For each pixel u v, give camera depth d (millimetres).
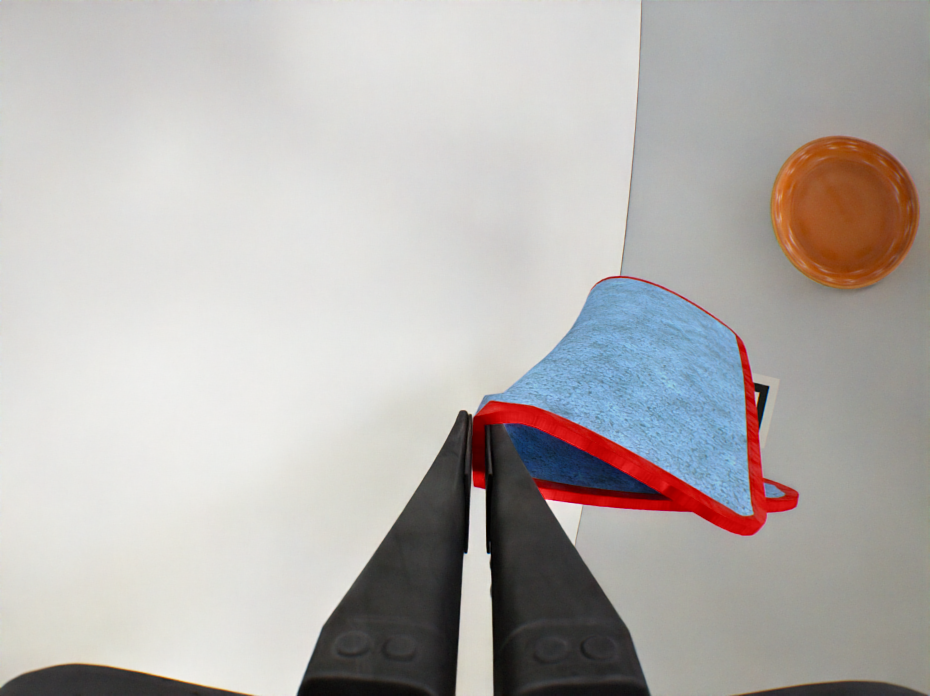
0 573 184
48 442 197
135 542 238
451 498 110
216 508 276
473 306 423
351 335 333
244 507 291
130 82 196
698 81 545
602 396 189
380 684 57
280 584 320
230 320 267
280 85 258
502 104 404
